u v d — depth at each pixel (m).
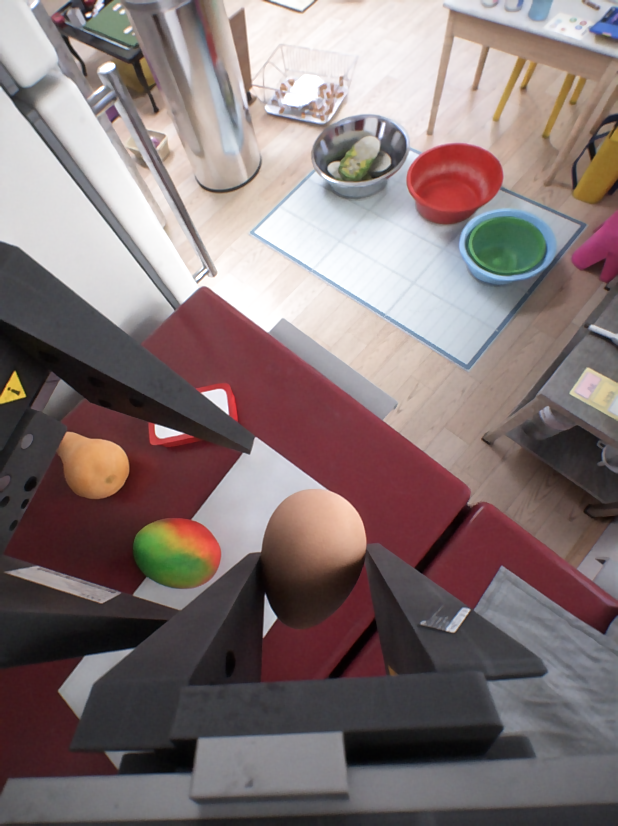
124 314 0.570
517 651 0.066
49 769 0.358
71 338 0.100
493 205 1.648
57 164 0.386
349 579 0.134
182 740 0.056
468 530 0.370
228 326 0.490
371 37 2.159
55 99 0.354
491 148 1.757
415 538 0.374
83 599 0.114
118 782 0.056
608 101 1.571
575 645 0.321
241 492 0.413
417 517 0.380
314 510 0.137
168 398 0.121
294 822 0.050
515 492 1.265
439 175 1.712
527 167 1.690
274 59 2.233
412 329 1.516
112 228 0.479
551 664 0.320
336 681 0.060
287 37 2.284
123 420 0.469
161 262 0.562
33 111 0.351
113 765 0.351
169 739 0.056
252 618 0.125
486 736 0.057
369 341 1.532
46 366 0.119
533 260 1.431
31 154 0.364
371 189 1.698
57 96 0.354
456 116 1.857
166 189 0.532
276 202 1.857
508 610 0.340
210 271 0.700
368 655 0.349
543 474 1.269
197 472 0.432
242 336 0.482
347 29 2.218
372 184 1.615
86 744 0.060
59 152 0.385
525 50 1.344
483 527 0.367
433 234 1.648
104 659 0.380
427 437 1.370
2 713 0.380
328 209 1.787
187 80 1.452
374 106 1.970
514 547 0.357
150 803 0.054
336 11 2.293
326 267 1.680
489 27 1.366
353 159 1.713
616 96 1.541
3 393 0.110
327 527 0.133
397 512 0.384
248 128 1.743
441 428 1.373
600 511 1.137
